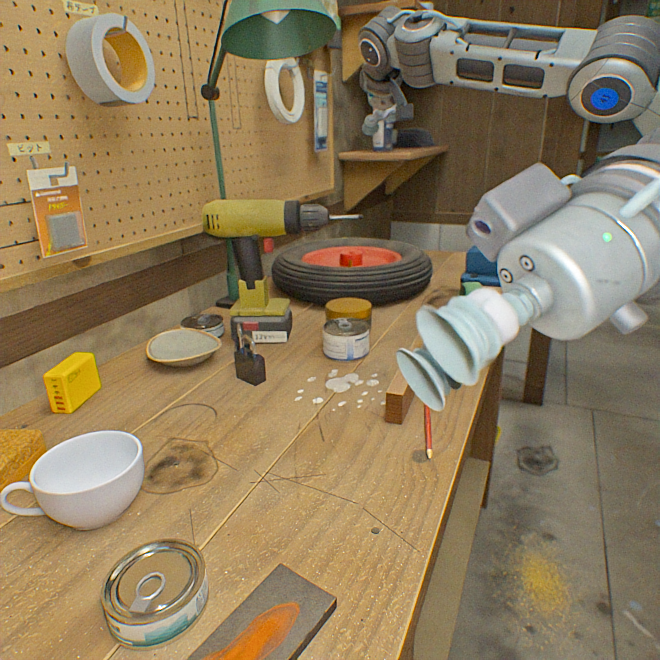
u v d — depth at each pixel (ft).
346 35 4.978
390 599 1.316
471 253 3.952
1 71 1.970
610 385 7.934
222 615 1.286
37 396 2.413
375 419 2.127
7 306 2.223
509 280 0.757
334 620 1.265
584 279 0.637
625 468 6.036
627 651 3.968
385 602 1.309
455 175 6.768
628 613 4.268
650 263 0.670
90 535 1.557
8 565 1.459
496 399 4.961
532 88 2.188
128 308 2.867
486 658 3.937
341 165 5.411
